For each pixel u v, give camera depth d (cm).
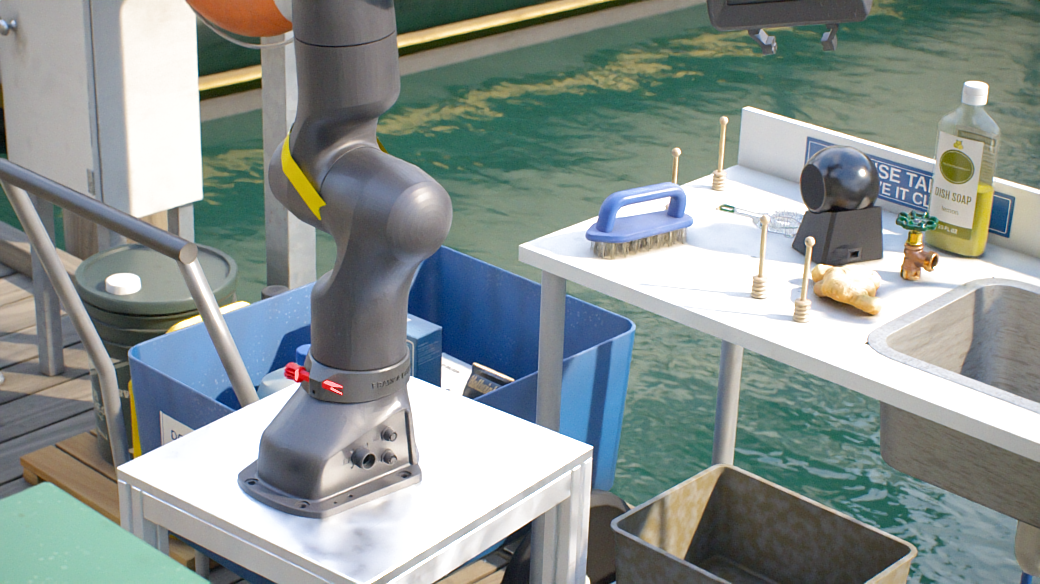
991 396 212.7
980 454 218.7
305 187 204.9
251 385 247.3
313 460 208.1
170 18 366.2
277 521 206.8
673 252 250.1
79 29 353.8
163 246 233.2
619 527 269.6
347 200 200.6
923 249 253.7
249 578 283.2
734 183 275.7
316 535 204.3
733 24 233.2
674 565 261.0
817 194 246.5
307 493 209.0
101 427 360.3
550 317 254.4
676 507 279.1
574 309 312.8
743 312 232.5
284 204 211.0
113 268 357.2
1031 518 216.8
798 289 239.7
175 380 279.9
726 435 296.8
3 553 158.3
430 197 198.6
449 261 331.5
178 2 366.5
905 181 263.1
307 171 204.8
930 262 240.7
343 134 204.3
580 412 298.2
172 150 376.6
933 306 235.5
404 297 209.9
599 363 297.3
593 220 260.2
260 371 311.3
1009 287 242.7
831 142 270.3
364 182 199.8
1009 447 205.3
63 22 357.0
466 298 330.7
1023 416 208.3
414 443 216.4
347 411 210.5
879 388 215.5
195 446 222.2
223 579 334.5
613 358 299.7
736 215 263.6
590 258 247.4
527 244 251.3
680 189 250.5
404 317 211.8
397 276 204.6
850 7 225.7
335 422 209.8
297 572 202.0
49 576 155.2
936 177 250.4
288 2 321.3
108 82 360.0
